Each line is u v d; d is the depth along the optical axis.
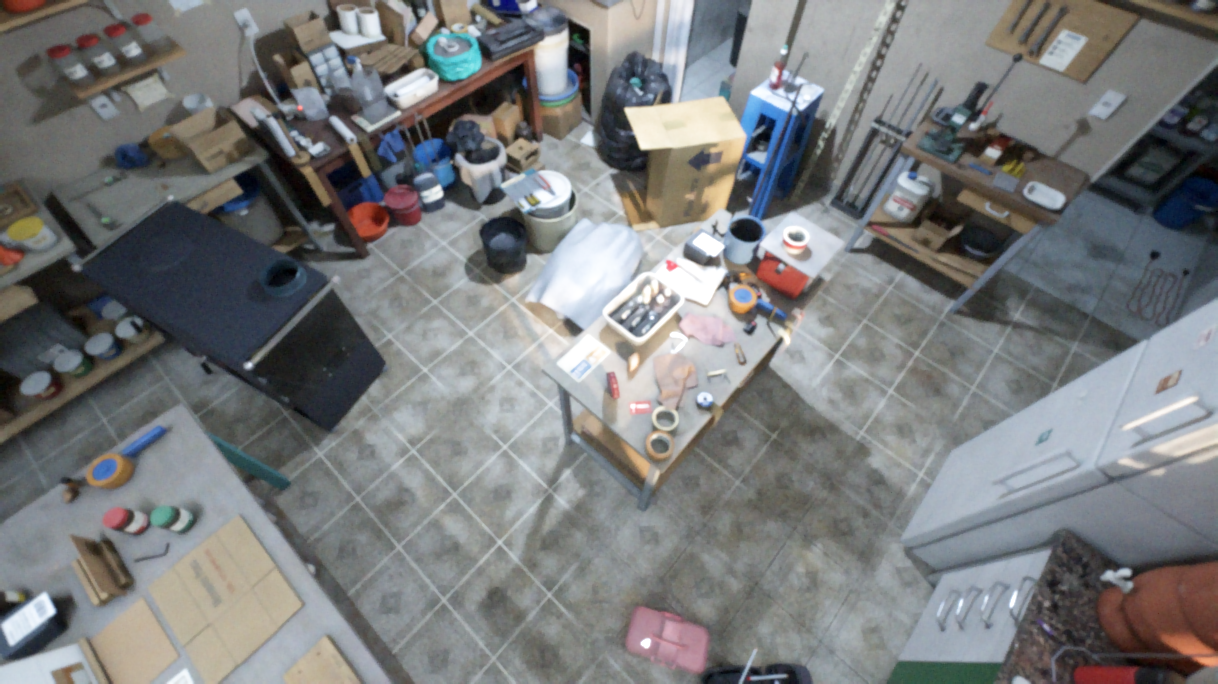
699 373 1.996
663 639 2.027
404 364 2.910
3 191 2.342
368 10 2.931
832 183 3.588
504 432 2.710
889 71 2.902
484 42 3.071
